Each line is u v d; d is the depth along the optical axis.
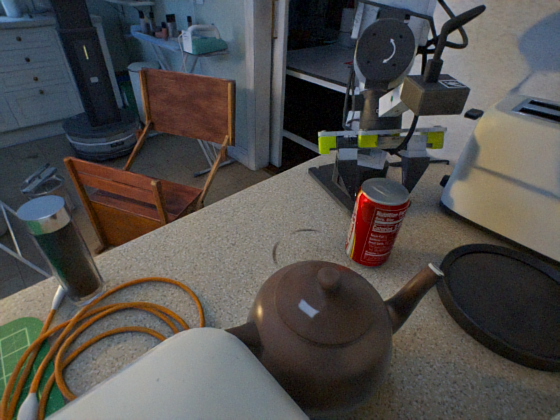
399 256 0.472
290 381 0.238
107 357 0.335
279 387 0.155
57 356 0.321
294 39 4.833
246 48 1.923
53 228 0.311
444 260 0.437
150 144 2.733
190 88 1.671
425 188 0.627
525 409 0.308
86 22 1.993
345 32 2.710
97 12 3.001
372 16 0.337
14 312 0.373
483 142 0.468
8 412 0.282
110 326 0.364
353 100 0.402
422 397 0.314
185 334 0.172
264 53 1.959
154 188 1.264
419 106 0.263
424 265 0.459
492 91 0.633
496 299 0.395
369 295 0.264
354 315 0.243
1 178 2.229
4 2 2.272
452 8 0.625
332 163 0.675
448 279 0.421
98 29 2.608
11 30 2.250
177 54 2.601
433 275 0.295
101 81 2.200
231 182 2.293
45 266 1.599
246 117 2.250
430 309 0.399
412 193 0.611
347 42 2.736
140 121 3.018
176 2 2.306
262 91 2.097
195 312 0.383
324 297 0.249
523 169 0.438
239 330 0.255
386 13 0.299
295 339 0.240
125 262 0.443
